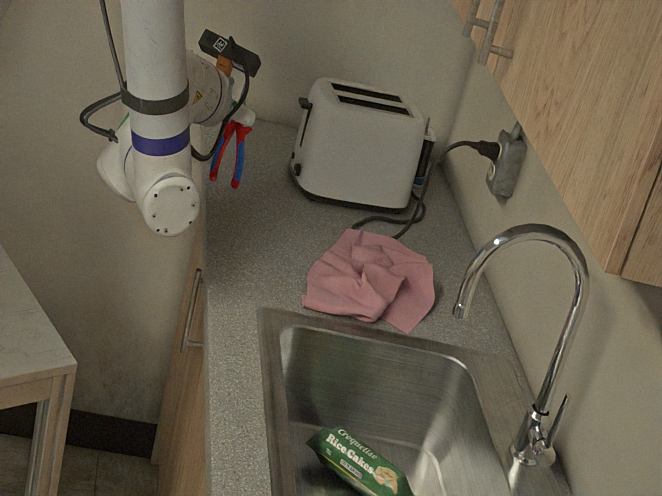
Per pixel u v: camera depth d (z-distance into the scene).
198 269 2.122
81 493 2.784
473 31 1.580
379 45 2.539
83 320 2.758
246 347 1.808
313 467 1.899
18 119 2.510
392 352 1.954
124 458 2.935
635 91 1.066
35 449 1.752
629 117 1.070
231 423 1.637
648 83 1.043
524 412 1.898
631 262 1.073
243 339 1.824
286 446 1.629
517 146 2.159
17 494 2.715
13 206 2.601
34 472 1.772
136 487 2.861
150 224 1.753
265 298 1.948
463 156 2.535
